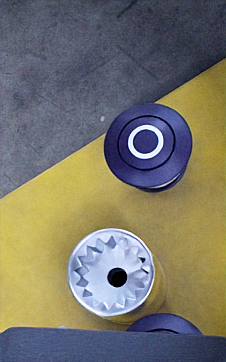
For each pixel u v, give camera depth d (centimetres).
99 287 33.3
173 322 30.8
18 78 144.0
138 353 9.1
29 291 37.1
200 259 34.9
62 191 37.6
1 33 147.0
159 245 35.6
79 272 32.9
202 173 35.7
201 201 35.4
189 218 35.4
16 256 37.7
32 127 141.1
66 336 9.7
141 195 36.3
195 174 35.8
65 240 37.1
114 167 32.9
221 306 34.2
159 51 136.5
